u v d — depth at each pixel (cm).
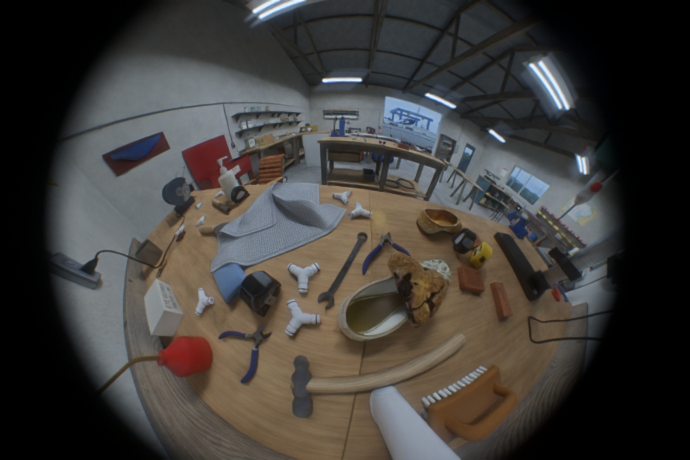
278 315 15.4
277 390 5.4
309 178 247.0
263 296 14.3
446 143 347.0
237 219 29.5
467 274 15.9
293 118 286.3
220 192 45.5
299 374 7.3
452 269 19.5
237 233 26.9
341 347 12.1
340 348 12.0
